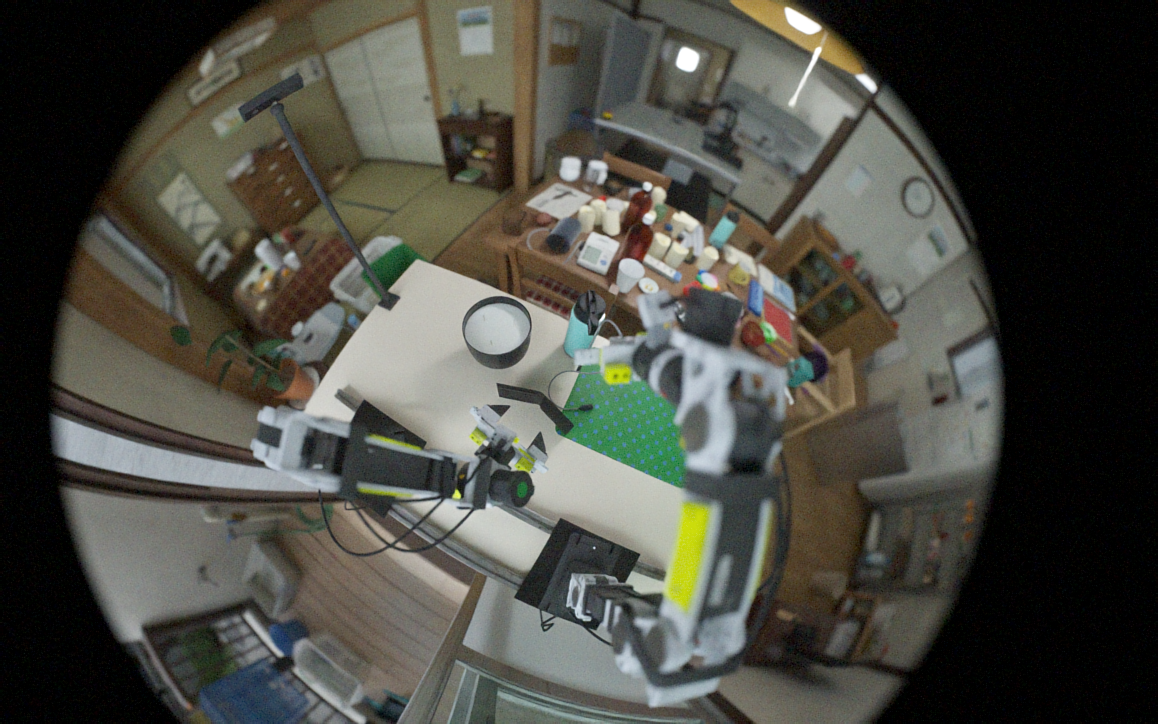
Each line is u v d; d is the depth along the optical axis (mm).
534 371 733
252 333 1625
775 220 1442
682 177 1954
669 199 1865
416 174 2278
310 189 1945
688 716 339
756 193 1994
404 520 580
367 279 1166
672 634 137
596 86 1702
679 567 163
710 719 311
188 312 811
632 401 711
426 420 687
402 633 1077
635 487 644
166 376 363
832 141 549
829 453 1235
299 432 223
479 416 539
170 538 429
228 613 715
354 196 2197
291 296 1376
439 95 1433
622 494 638
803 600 1043
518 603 888
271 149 1207
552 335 768
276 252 1289
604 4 680
